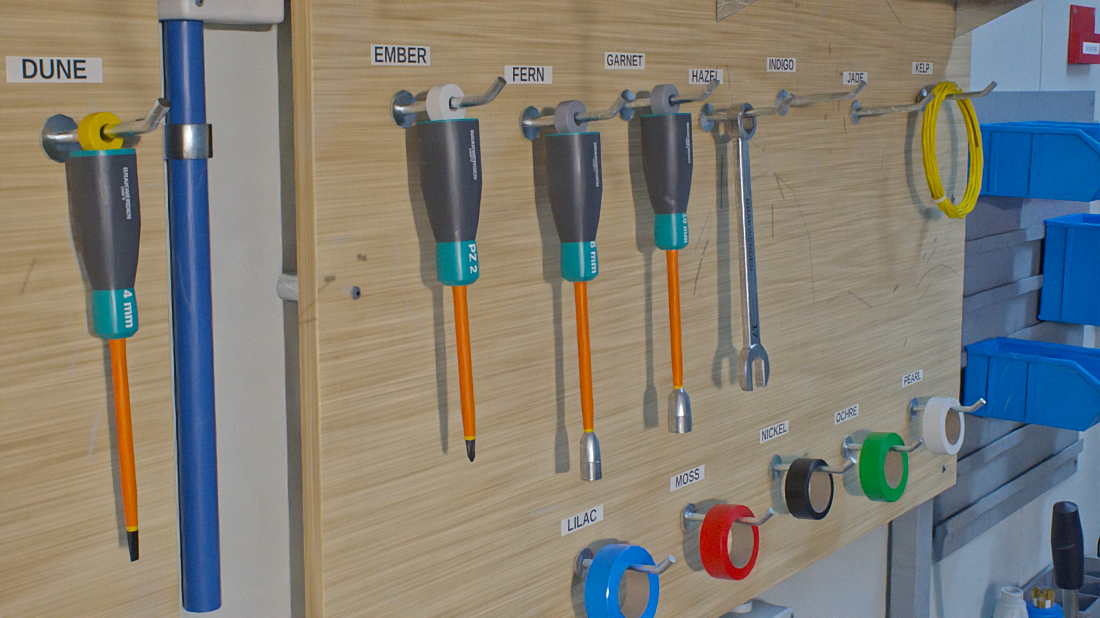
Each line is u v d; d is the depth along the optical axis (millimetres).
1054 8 1926
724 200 1172
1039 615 1861
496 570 971
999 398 1708
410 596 904
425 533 911
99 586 718
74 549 705
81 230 658
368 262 851
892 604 1619
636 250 1076
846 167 1343
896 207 1439
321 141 814
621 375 1073
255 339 860
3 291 663
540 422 998
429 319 898
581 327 950
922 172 1483
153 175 725
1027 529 2004
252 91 844
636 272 1078
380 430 871
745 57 1180
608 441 1066
